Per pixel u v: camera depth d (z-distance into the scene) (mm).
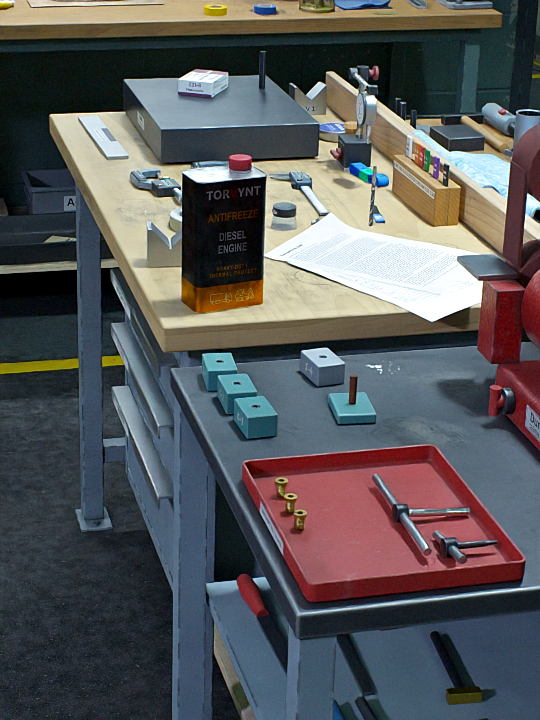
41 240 4756
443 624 2280
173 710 2425
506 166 3101
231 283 2310
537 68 8012
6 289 4955
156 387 2582
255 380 2195
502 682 2151
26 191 4940
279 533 1757
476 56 4548
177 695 2383
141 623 3233
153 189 2832
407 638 2244
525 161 2084
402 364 2260
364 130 3210
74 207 4897
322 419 2085
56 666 3085
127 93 3285
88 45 4268
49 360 4454
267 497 1876
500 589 1706
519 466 1975
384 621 1678
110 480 3802
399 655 2205
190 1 4515
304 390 2169
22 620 3231
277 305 2347
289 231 2662
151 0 4492
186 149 2992
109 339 4606
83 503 3594
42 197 4861
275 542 1785
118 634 3194
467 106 4599
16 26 4158
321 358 2194
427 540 1793
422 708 2092
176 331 2264
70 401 4207
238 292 2320
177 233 2499
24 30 4167
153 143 3048
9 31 4159
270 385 2181
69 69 5003
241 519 1864
